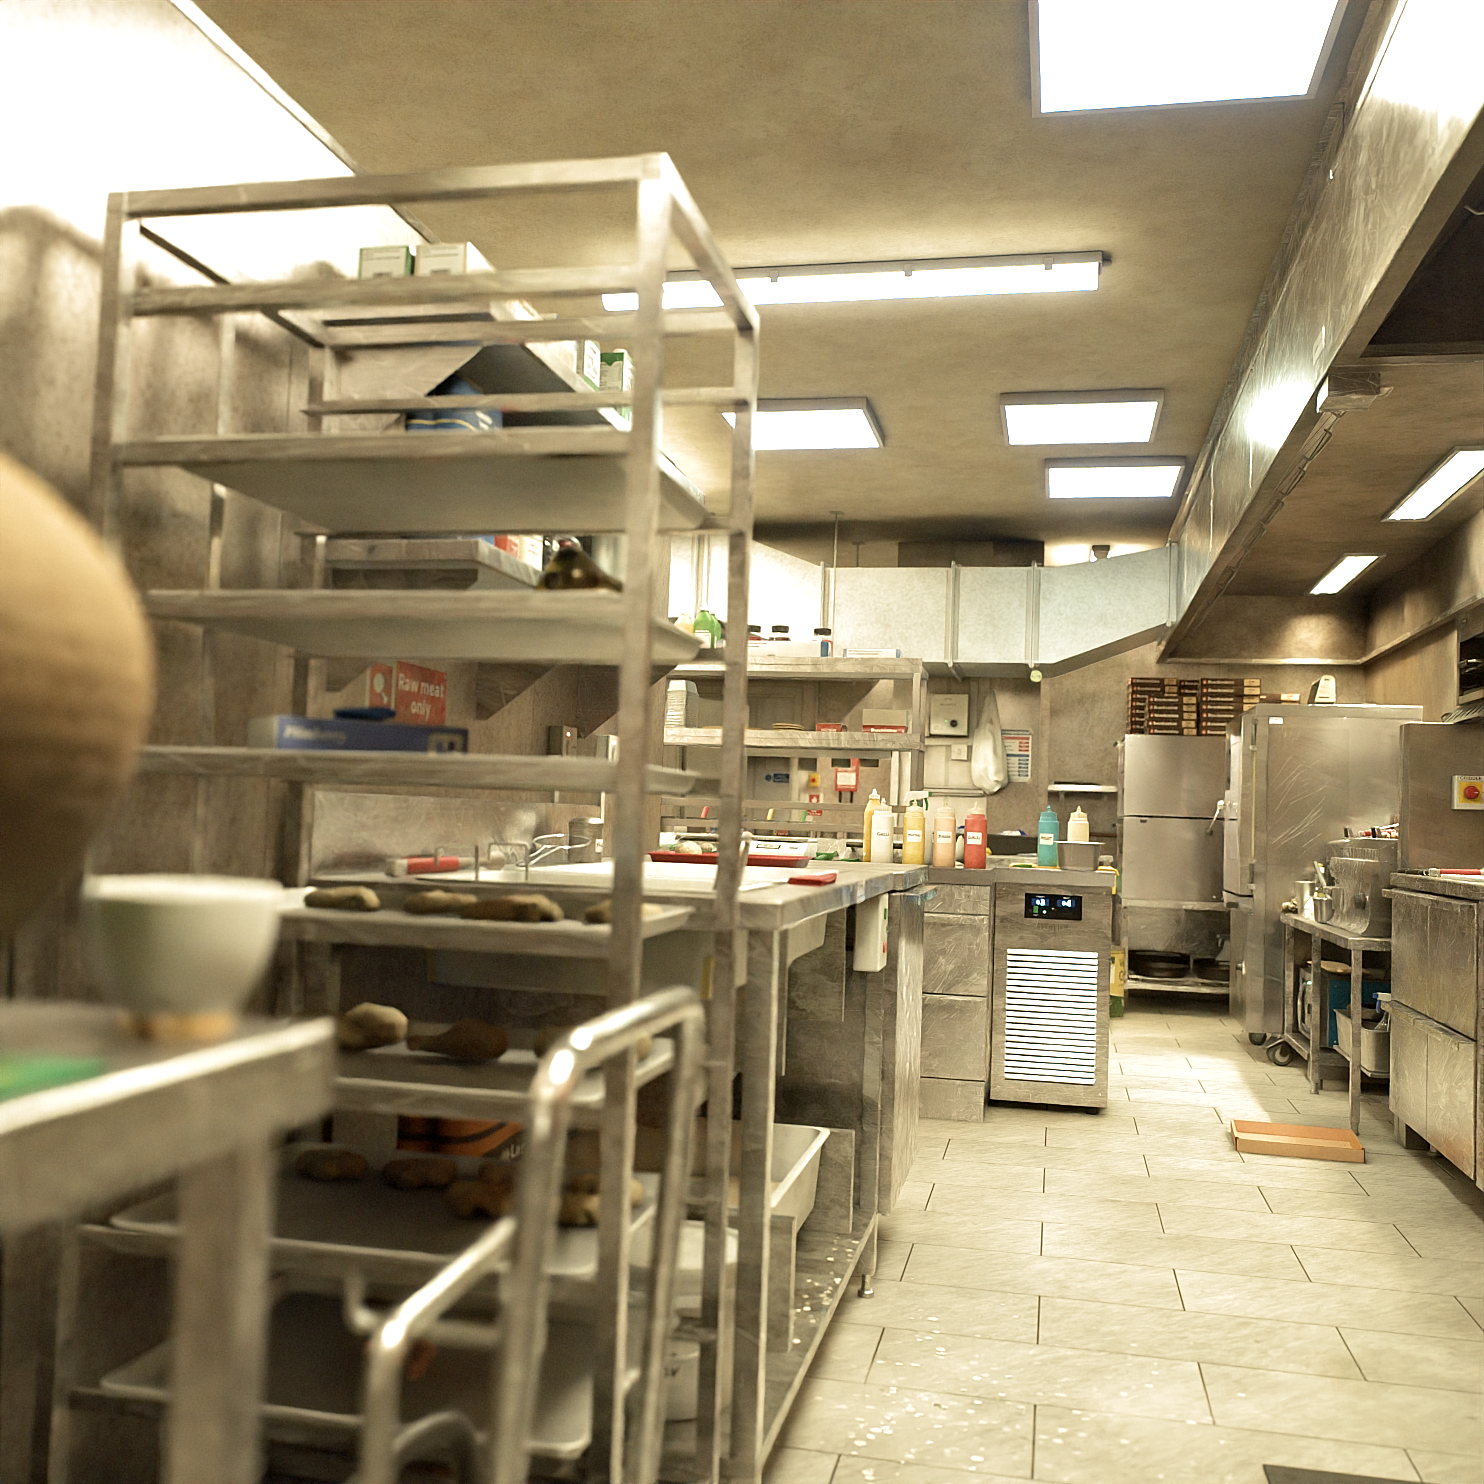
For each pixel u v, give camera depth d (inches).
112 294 60.36
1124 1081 228.63
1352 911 207.57
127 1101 21.11
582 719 126.45
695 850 121.45
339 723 61.96
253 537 75.68
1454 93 86.76
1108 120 131.91
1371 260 109.61
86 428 62.60
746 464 71.80
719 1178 70.01
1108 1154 176.72
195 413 70.39
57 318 60.64
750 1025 73.99
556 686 121.64
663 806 464.11
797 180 146.60
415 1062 67.03
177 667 69.45
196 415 70.48
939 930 192.22
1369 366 125.67
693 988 76.92
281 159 77.48
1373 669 333.53
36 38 59.02
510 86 129.61
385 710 64.94
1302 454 180.94
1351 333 117.63
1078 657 299.14
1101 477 258.74
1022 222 154.82
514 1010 93.83
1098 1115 200.65
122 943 24.55
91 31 62.30
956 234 158.59
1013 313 182.35
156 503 67.54
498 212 157.10
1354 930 201.09
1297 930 252.53
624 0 115.24
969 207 151.54
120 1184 21.00
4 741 19.34
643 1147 116.28
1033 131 134.50
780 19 117.18
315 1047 26.46
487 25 119.64
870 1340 110.43
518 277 57.43
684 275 171.79
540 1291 32.59
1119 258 163.62
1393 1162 177.93
